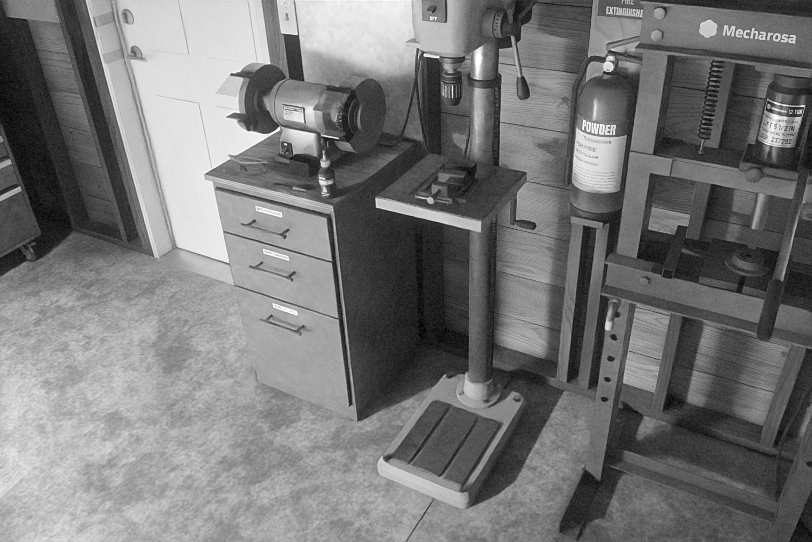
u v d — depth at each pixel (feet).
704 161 5.064
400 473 7.280
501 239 8.106
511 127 7.327
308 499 7.214
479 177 6.102
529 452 7.616
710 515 6.835
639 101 5.053
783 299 5.148
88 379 8.883
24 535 6.942
